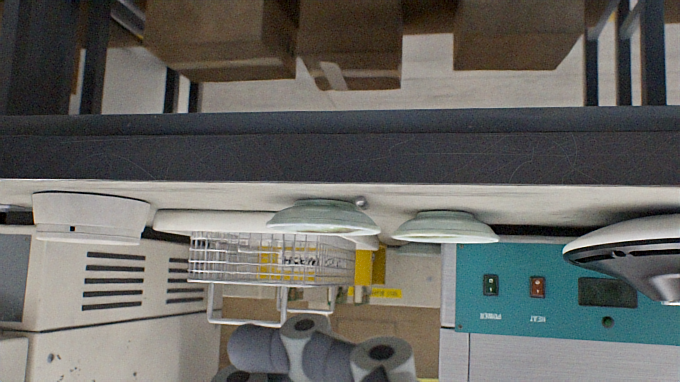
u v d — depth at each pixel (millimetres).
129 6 2106
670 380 525
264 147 391
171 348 888
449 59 2481
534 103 3037
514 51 1528
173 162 404
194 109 2092
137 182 413
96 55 1513
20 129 503
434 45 2339
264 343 232
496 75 2649
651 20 1241
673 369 526
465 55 1568
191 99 2099
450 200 429
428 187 373
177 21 1572
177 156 404
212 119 467
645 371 530
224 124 464
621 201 396
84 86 1508
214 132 465
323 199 455
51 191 479
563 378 543
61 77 1526
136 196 488
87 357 686
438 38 2269
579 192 365
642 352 533
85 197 472
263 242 850
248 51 1583
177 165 403
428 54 2435
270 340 232
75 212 471
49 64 1398
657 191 349
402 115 436
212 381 254
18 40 1241
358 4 1470
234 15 1532
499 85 2782
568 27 1406
